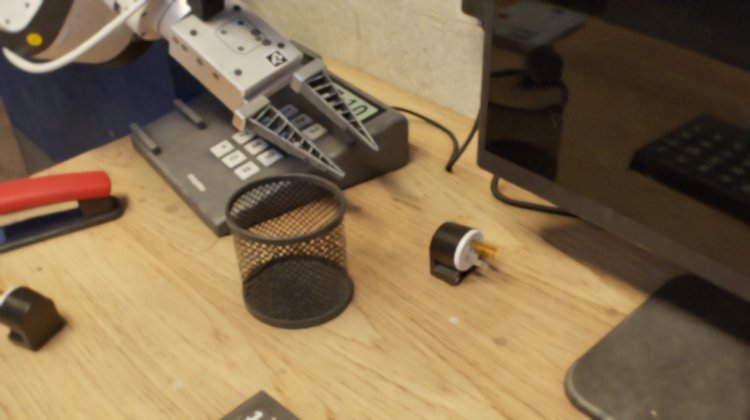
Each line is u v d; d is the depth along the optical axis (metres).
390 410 0.507
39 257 0.645
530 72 0.488
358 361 0.544
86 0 0.631
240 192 0.557
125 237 0.665
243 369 0.539
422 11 0.794
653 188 0.461
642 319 0.551
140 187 0.727
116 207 0.689
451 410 0.506
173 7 0.606
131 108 1.118
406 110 0.793
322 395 0.519
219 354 0.551
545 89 0.486
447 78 0.819
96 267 0.633
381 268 0.625
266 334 0.567
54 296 0.604
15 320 0.530
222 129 0.744
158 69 0.981
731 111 0.395
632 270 0.614
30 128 1.634
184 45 0.607
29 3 0.614
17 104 1.624
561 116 0.488
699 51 0.392
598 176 0.490
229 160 0.700
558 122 0.492
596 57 0.444
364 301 0.594
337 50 0.935
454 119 0.816
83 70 1.196
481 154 0.563
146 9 0.602
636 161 0.461
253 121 0.599
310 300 0.592
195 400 0.516
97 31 0.672
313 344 0.558
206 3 0.589
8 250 0.648
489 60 0.510
